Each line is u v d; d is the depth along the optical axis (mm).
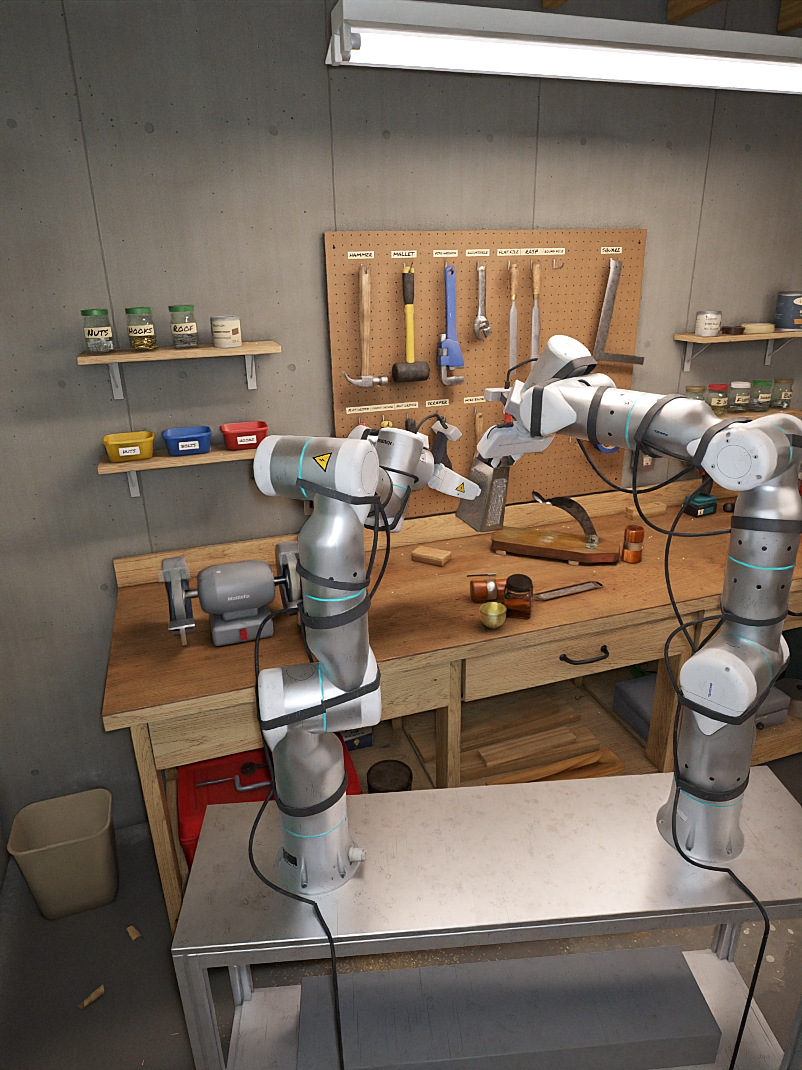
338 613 1057
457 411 2129
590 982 1518
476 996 1495
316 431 2036
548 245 2036
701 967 1646
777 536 1098
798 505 1096
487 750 2174
